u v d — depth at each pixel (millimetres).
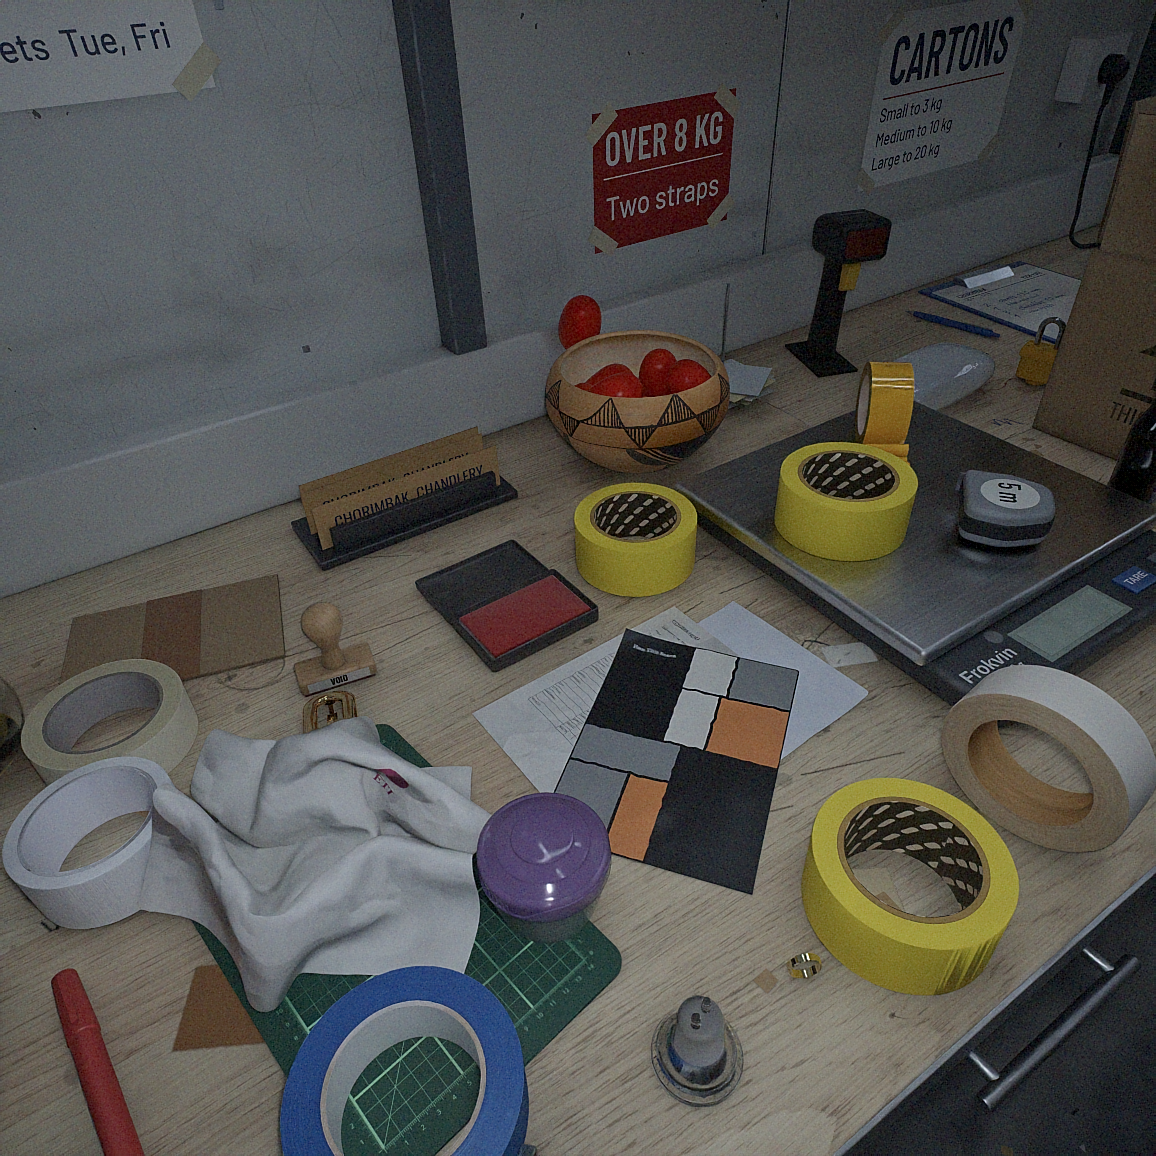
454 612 766
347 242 874
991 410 1023
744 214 1143
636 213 1043
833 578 709
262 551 857
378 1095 458
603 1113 450
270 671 721
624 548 750
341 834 550
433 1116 450
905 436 824
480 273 973
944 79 1215
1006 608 677
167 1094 467
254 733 667
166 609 784
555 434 1021
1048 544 734
